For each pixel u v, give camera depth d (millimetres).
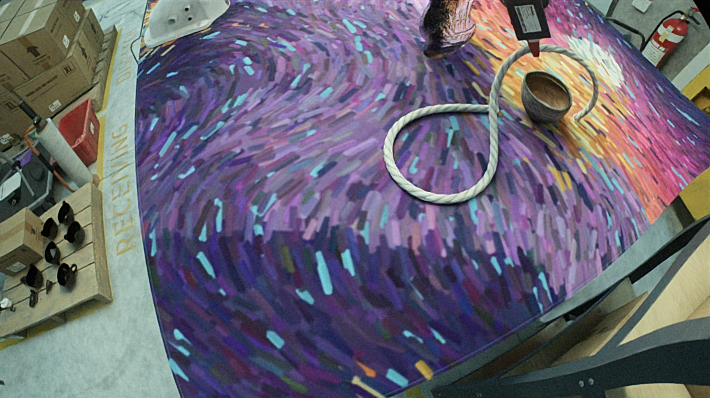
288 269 439
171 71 621
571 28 696
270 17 683
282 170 503
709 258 307
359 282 430
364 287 428
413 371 382
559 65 612
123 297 1325
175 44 667
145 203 487
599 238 443
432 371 381
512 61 454
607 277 1305
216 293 427
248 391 373
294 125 539
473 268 434
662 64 1598
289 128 537
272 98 567
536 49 417
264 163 510
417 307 415
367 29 648
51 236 1271
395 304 417
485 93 565
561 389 344
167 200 488
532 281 422
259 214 474
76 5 1684
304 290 427
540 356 663
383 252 446
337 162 507
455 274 431
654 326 277
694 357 146
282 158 513
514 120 539
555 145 517
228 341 400
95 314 1283
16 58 1315
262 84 584
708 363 138
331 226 464
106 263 1385
